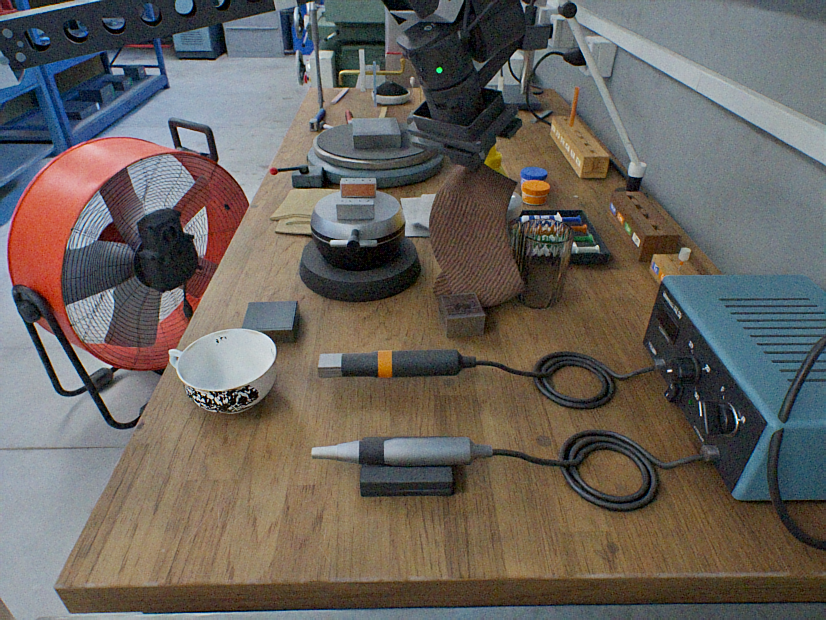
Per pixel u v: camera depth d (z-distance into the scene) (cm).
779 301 56.7
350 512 47.8
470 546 45.3
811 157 65.7
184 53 591.1
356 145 107.4
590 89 140.4
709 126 87.0
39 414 173.9
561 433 55.3
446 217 70.8
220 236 197.9
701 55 89.3
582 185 106.8
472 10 52.9
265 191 103.4
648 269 81.4
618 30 118.0
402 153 105.6
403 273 75.2
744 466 46.5
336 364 58.5
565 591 44.4
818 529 46.9
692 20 92.0
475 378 61.8
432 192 103.6
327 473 51.1
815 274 65.2
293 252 84.7
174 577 43.1
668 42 100.1
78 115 379.7
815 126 62.9
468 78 56.1
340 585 43.2
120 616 40.7
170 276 161.8
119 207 156.2
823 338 43.0
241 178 331.0
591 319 71.1
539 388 60.0
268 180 107.7
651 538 46.1
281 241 87.5
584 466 52.0
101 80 470.9
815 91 65.1
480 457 49.6
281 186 105.3
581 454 52.2
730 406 47.6
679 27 96.2
